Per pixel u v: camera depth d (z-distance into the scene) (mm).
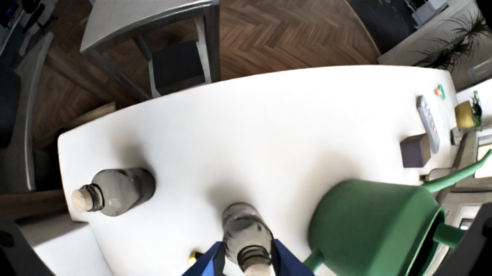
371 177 194
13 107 93
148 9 288
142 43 718
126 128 169
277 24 1203
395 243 64
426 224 53
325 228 142
